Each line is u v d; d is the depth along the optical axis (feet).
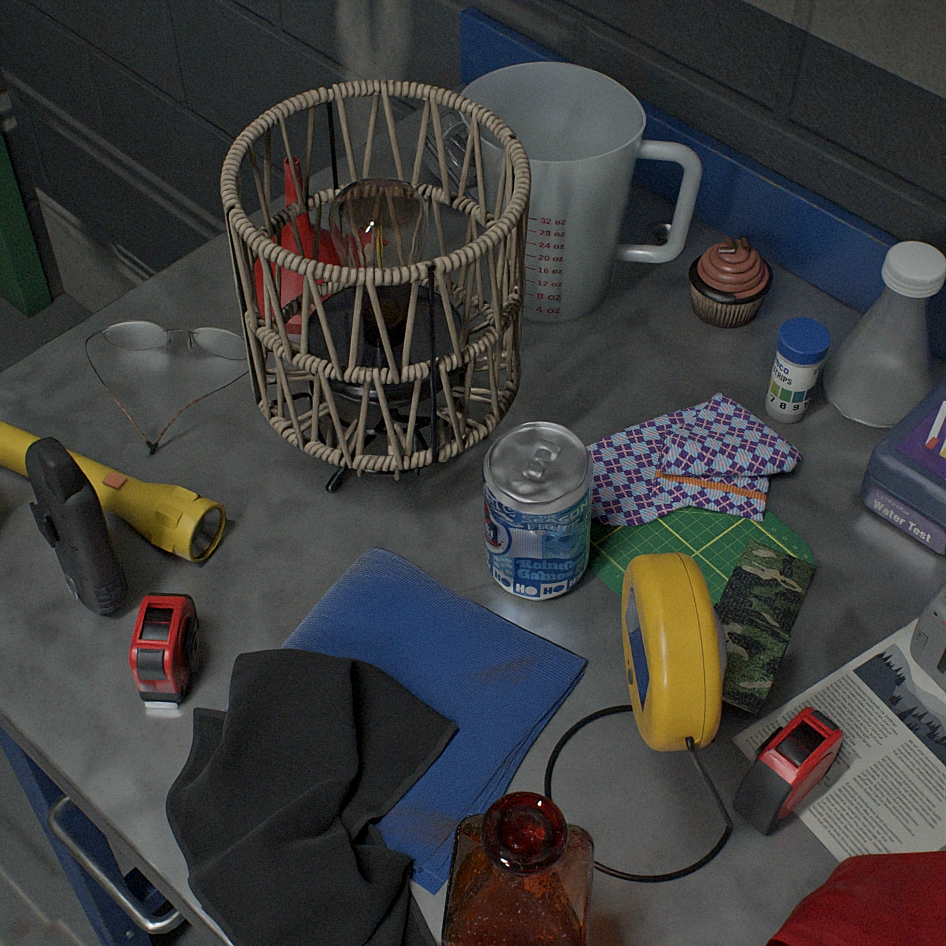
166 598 2.978
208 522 3.257
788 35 3.496
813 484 3.410
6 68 6.843
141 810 2.861
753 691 2.896
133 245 6.992
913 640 3.058
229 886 2.641
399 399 3.137
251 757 2.834
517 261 2.953
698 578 2.410
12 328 7.844
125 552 3.262
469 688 3.022
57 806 3.261
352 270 2.695
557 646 3.097
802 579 3.220
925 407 3.322
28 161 7.312
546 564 3.106
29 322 7.875
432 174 4.119
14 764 4.268
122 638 3.116
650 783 2.911
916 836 2.841
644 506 3.336
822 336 3.358
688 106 3.866
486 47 4.216
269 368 3.320
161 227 6.648
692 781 2.915
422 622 3.094
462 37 4.266
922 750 2.962
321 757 2.870
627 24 3.850
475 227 3.253
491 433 3.500
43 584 3.203
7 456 3.334
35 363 3.631
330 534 3.300
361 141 5.072
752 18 3.544
